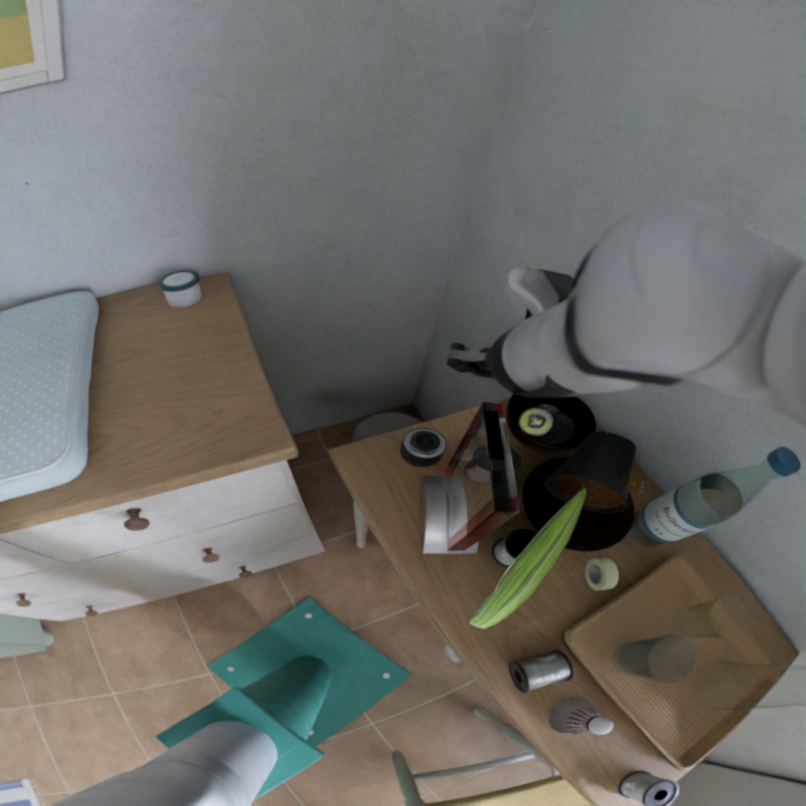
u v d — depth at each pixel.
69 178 0.375
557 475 0.529
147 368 0.478
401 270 0.914
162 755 0.148
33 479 0.290
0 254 0.389
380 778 0.612
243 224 0.621
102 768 0.400
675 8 0.266
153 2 0.209
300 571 1.054
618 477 0.483
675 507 0.463
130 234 0.517
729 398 0.497
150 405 0.438
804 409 0.078
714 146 0.367
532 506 0.563
